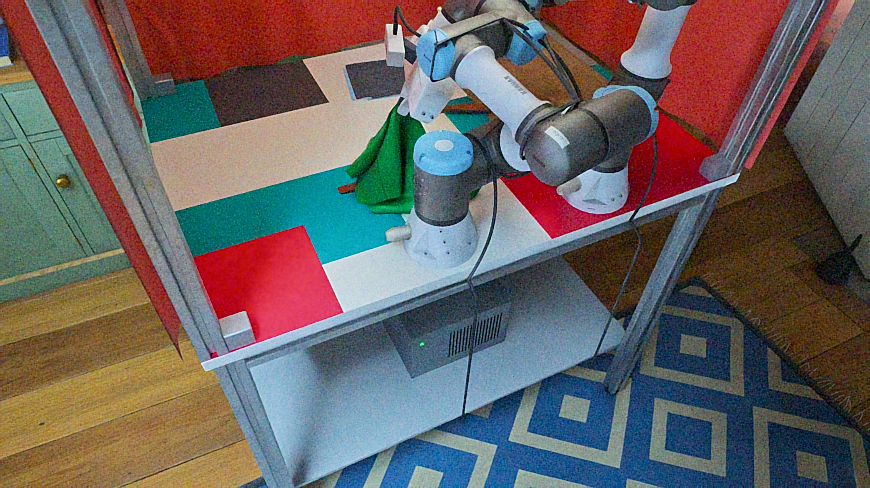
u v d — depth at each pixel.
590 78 1.402
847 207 2.274
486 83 0.725
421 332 1.429
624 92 0.720
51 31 0.473
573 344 1.637
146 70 1.248
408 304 0.975
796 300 2.072
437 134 0.877
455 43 0.744
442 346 1.503
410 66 0.953
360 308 0.905
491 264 0.985
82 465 1.598
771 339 1.950
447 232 0.922
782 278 2.144
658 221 2.344
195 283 0.721
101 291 2.024
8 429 1.665
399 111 0.970
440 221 0.908
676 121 2.851
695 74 1.218
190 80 2.170
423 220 0.921
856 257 2.197
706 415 1.743
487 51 0.743
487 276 1.024
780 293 2.093
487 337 1.578
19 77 1.522
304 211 1.050
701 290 2.087
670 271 1.357
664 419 1.731
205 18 1.285
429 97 0.862
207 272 0.943
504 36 0.784
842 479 1.616
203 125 1.229
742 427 1.719
